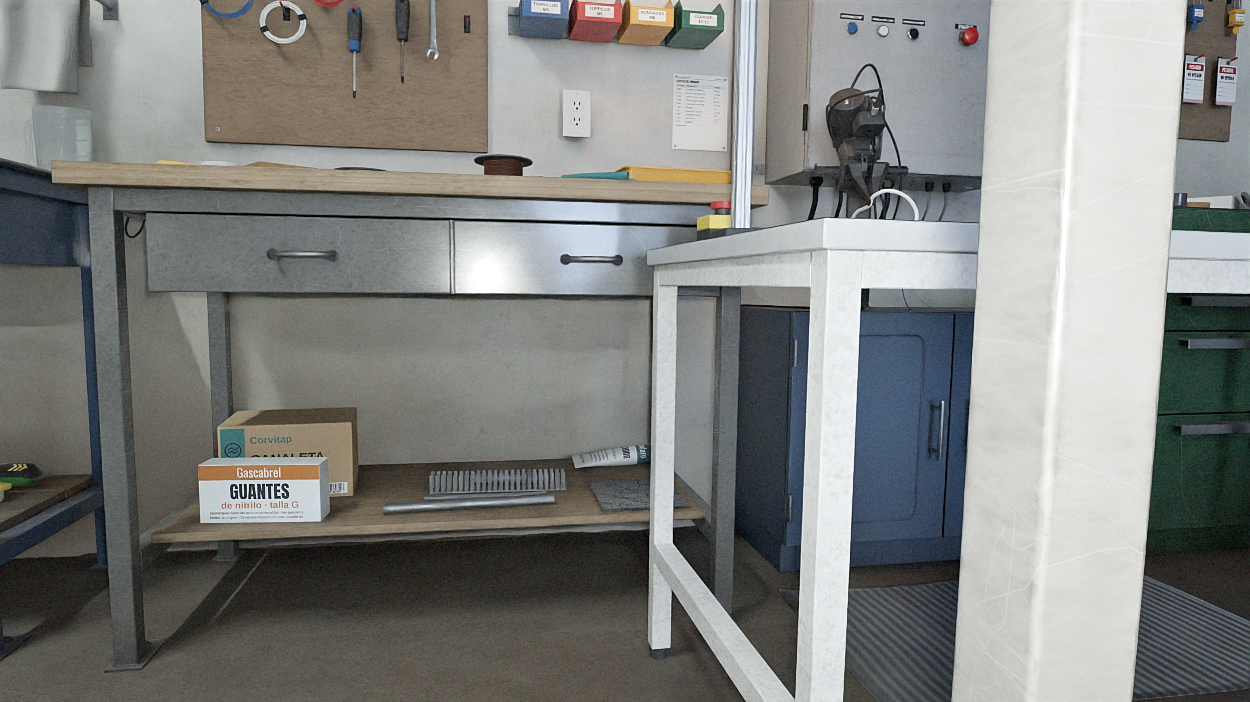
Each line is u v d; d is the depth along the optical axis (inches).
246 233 49.06
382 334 73.60
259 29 68.35
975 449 9.50
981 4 70.41
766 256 31.73
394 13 70.35
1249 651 53.76
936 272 27.15
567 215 52.73
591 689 48.58
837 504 27.23
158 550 53.81
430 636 55.59
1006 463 8.93
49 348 68.25
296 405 72.74
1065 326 8.15
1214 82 87.62
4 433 68.20
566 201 52.63
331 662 51.52
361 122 70.73
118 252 48.10
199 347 70.62
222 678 49.15
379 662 51.64
